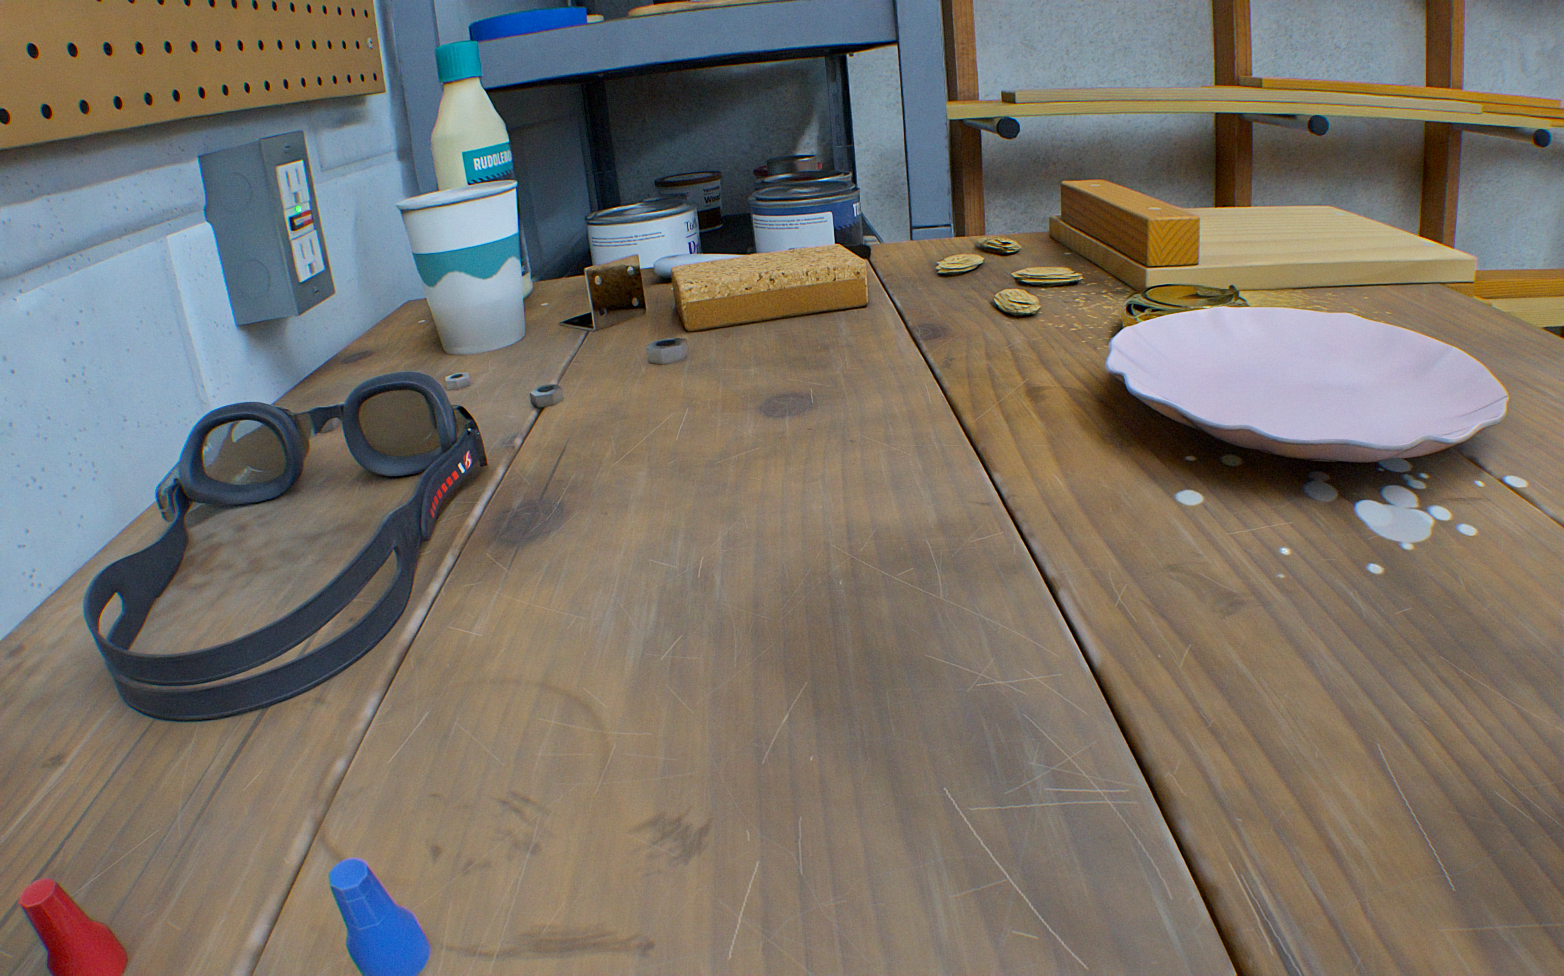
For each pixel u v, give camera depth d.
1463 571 0.237
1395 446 0.267
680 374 0.467
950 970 0.148
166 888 0.168
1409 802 0.164
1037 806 0.183
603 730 0.218
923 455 0.350
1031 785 0.189
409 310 0.688
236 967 0.150
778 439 0.377
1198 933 0.147
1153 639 0.231
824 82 1.577
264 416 0.351
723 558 0.292
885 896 0.166
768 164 1.347
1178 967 0.141
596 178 1.565
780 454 0.363
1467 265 0.528
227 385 0.466
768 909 0.165
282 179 0.459
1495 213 1.714
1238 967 0.141
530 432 0.412
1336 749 0.183
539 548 0.308
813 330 0.518
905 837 0.180
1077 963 0.146
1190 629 0.233
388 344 0.595
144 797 0.196
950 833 0.179
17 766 0.205
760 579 0.278
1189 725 0.199
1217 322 0.413
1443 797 0.163
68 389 0.332
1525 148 1.653
